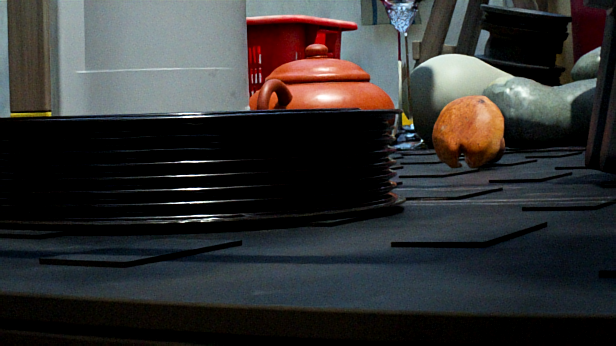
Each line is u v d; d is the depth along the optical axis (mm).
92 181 363
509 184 531
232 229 368
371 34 6168
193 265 279
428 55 4022
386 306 209
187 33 609
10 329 242
